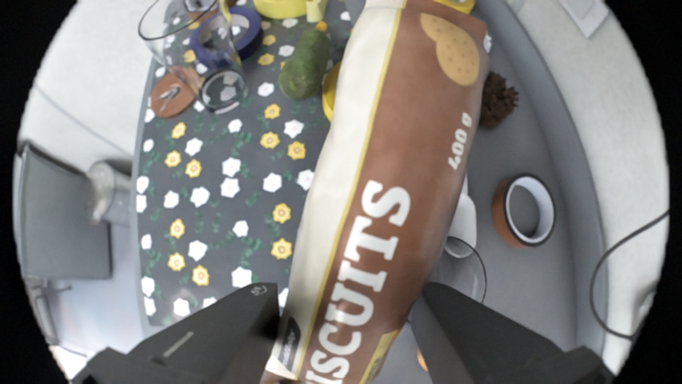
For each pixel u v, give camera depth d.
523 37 0.308
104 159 0.907
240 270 0.271
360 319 0.085
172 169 0.293
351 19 0.358
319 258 0.088
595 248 0.245
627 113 0.172
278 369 0.130
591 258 0.252
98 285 1.050
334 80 0.298
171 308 0.256
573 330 0.265
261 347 0.088
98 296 1.035
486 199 0.302
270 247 0.279
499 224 0.284
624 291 0.190
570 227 0.294
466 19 0.103
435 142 0.078
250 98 0.318
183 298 0.260
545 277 0.283
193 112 0.311
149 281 0.261
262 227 0.283
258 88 0.322
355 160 0.084
